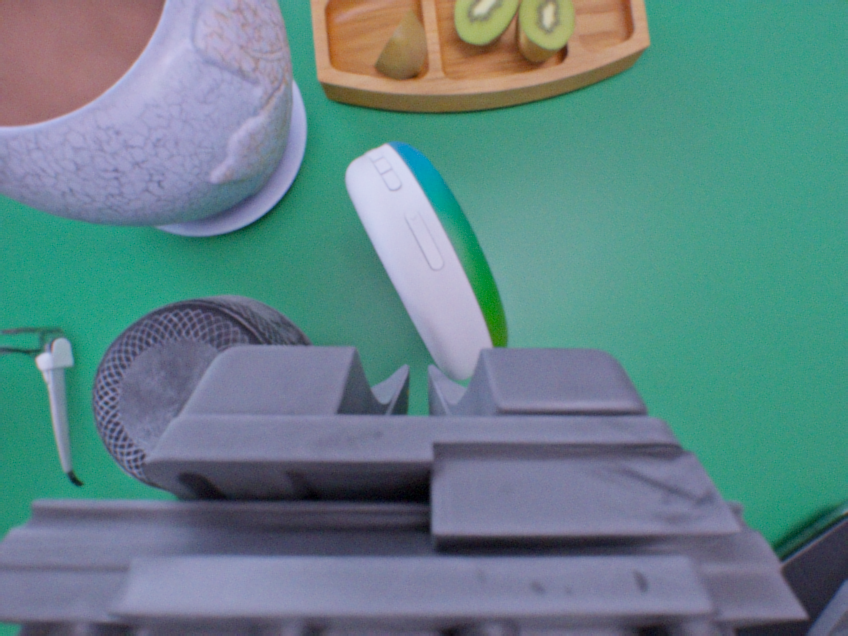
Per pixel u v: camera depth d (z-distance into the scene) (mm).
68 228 328
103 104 162
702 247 321
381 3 318
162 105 170
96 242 327
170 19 163
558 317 321
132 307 325
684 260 321
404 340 321
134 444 248
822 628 279
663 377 318
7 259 327
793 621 284
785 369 317
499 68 316
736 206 322
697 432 316
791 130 324
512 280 322
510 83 297
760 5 329
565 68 297
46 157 166
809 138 324
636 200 323
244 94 195
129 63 293
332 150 328
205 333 250
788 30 327
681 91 326
